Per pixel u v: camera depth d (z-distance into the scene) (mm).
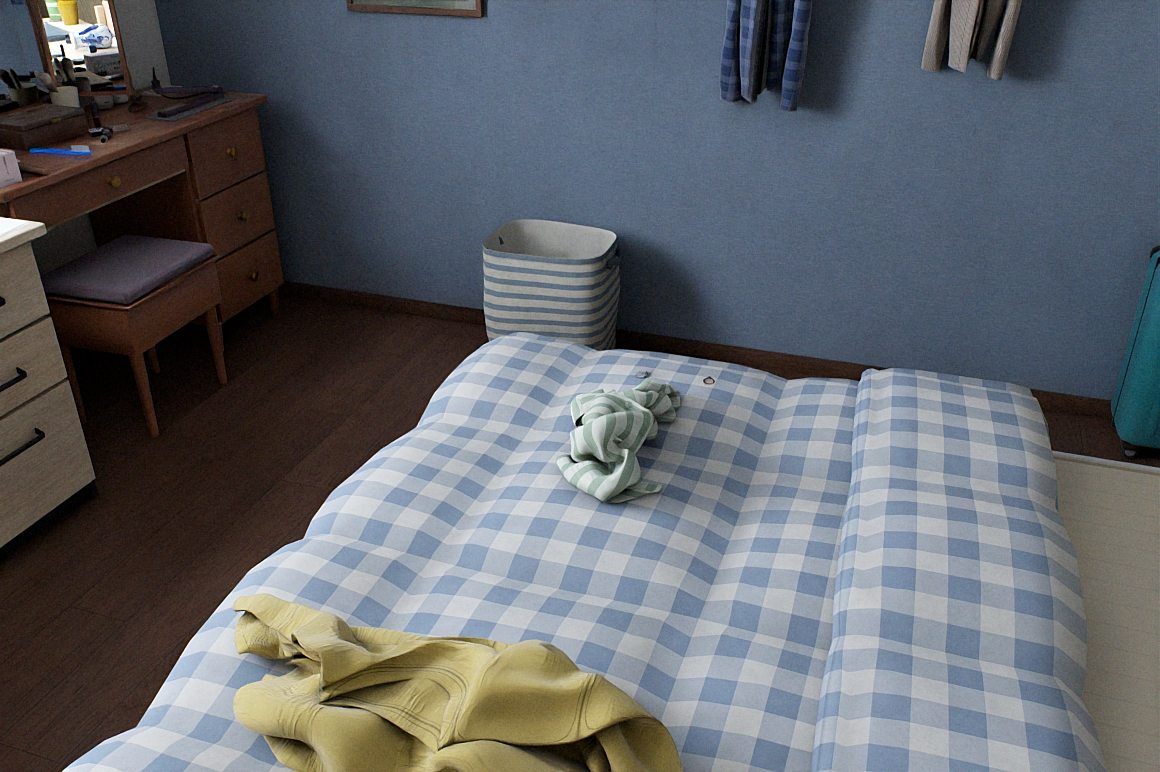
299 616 1226
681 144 2943
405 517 1494
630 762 1034
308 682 1121
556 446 1682
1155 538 1540
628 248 3148
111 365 3208
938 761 1045
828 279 2980
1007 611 1250
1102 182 2620
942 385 1749
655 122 2939
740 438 1697
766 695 1175
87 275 2702
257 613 1244
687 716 1165
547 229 3135
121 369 3184
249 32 3245
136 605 2216
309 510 2521
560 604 1329
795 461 1635
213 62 3340
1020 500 1466
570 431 1731
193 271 2829
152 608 2207
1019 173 2677
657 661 1241
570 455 1589
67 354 2787
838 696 1148
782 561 1401
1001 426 1625
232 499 2564
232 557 2360
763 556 1420
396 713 1078
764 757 1101
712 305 3141
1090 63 2508
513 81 3026
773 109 2812
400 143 3246
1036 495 1496
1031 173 2667
